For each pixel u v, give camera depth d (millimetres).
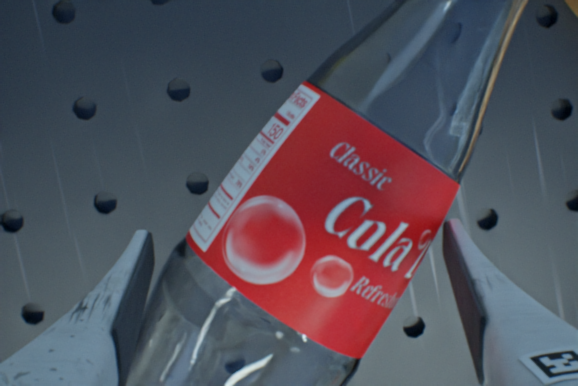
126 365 234
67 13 571
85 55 563
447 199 272
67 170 569
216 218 270
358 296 263
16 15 558
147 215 575
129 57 564
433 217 269
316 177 258
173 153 572
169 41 565
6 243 571
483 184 586
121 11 561
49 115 565
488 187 587
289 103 275
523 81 581
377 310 270
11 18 558
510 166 586
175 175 573
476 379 599
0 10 557
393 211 260
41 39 560
